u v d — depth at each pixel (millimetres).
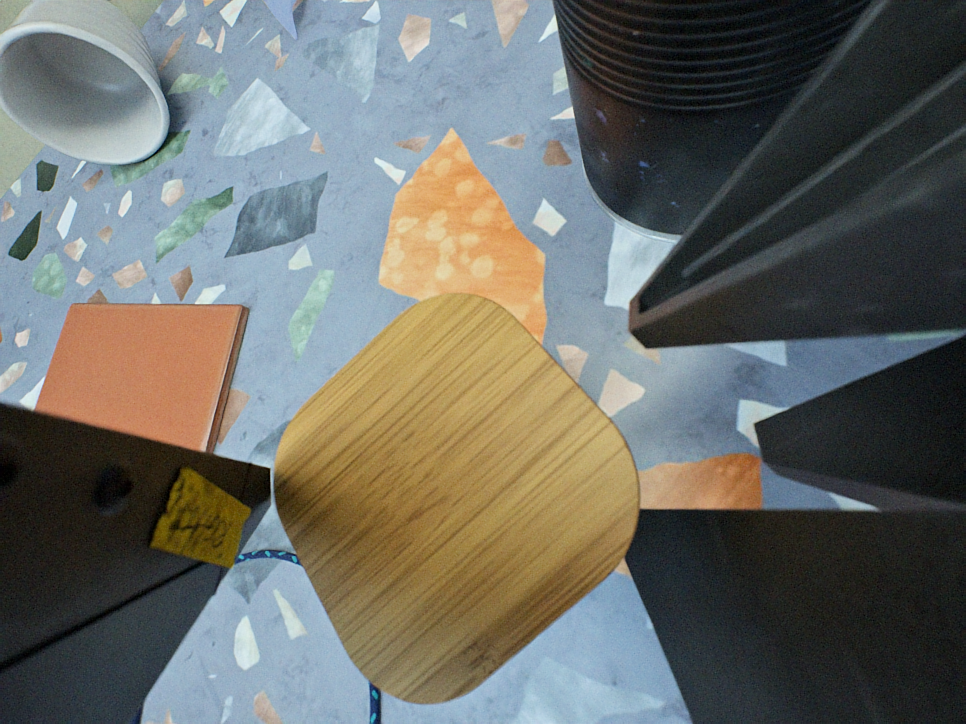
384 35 282
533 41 245
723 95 119
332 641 197
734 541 75
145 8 566
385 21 285
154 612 68
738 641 71
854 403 85
